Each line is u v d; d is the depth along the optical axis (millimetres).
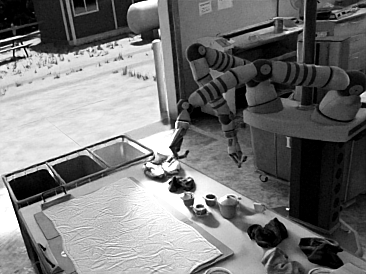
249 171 3447
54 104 6969
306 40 1783
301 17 5152
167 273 1300
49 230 1685
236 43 4373
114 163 2689
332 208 2109
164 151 4190
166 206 1677
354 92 1592
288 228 1403
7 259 2944
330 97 1694
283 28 4653
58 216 1776
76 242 1564
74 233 1625
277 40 4753
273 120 1881
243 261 1294
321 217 2162
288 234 1373
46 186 2527
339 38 1804
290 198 2293
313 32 1759
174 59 4666
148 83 7040
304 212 2245
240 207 1579
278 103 1949
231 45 4276
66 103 6869
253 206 1568
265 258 1257
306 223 2257
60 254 1513
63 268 1432
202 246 1390
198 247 1390
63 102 6975
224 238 1421
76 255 1485
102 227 1625
